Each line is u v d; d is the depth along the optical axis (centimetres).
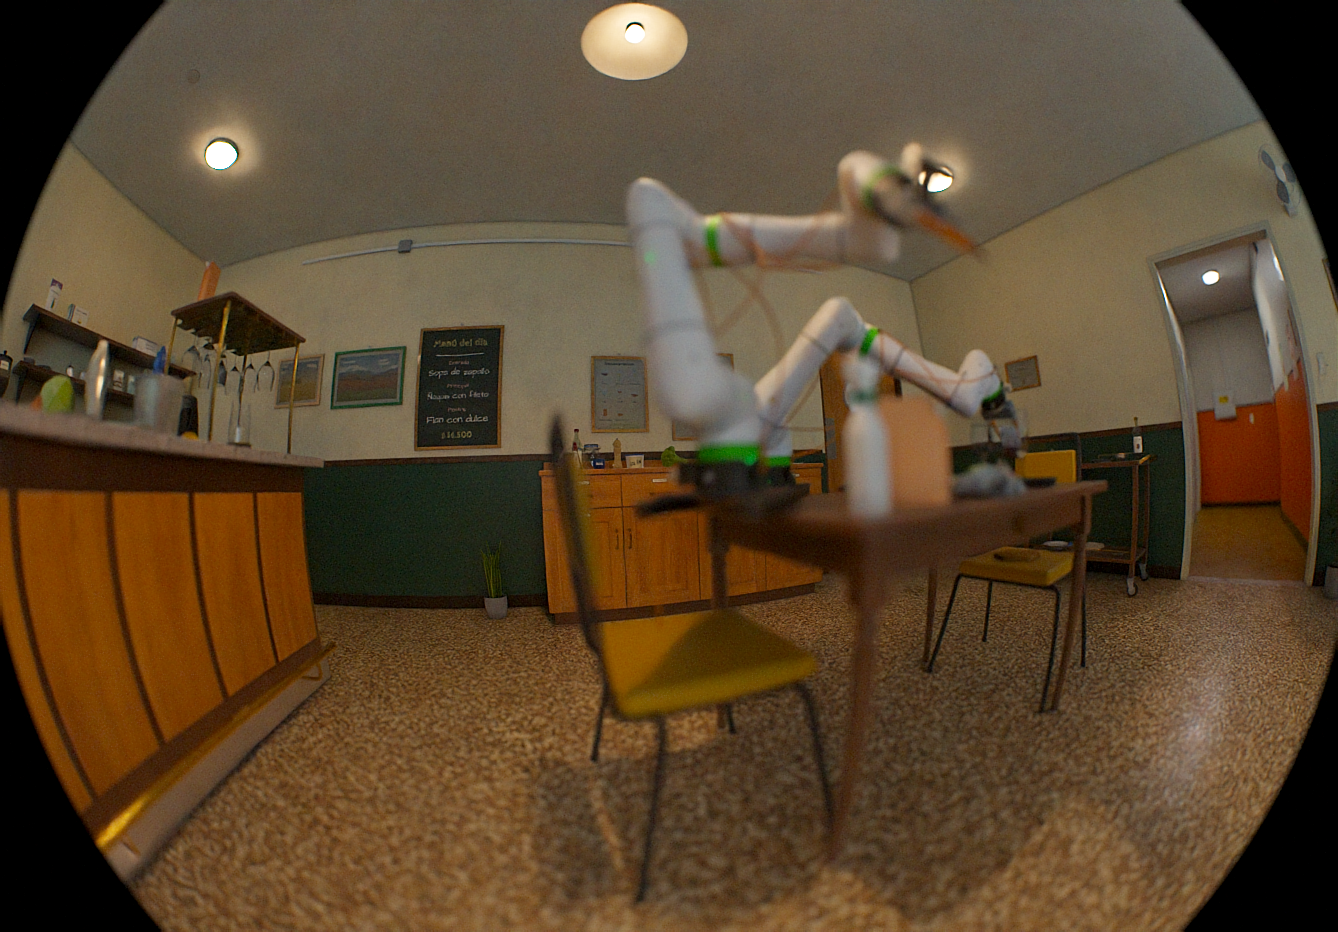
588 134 192.7
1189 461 121.4
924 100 143.6
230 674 66.7
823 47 124.2
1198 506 254.7
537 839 68.2
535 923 43.2
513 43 117.4
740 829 73.0
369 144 154.4
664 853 66.3
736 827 73.8
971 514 57.6
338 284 234.9
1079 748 60.7
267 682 85.5
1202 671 48.9
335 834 49.9
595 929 43.7
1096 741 59.0
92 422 22.2
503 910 44.9
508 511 267.5
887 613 215.2
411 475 250.2
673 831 73.7
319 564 226.3
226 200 131.9
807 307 337.2
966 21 80.0
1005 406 108.9
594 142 200.4
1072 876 24.8
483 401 265.1
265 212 166.5
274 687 77.8
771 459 133.6
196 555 63.6
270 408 217.6
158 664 37.6
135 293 98.5
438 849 57.8
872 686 57.2
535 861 60.9
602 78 150.3
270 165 129.3
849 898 46.2
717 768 98.9
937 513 55.1
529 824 73.1
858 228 68.0
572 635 214.3
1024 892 28.9
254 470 97.1
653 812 56.4
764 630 90.0
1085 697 80.9
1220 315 191.6
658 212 71.7
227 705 61.2
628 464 274.3
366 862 45.8
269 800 48.8
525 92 151.8
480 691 142.3
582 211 272.9
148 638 36.6
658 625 94.2
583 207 268.0
